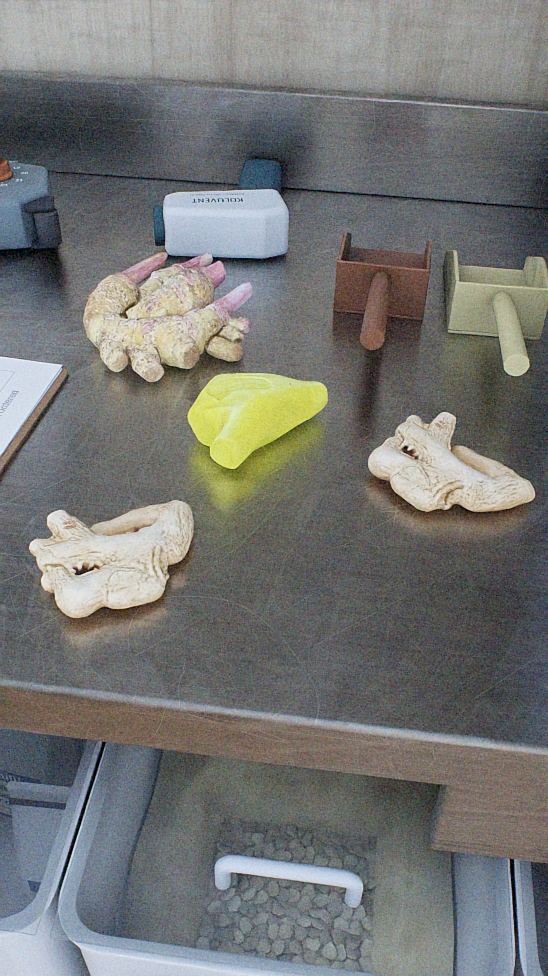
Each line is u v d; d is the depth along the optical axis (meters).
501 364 0.639
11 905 1.138
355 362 0.637
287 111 0.811
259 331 0.665
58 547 0.465
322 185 0.851
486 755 0.412
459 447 0.550
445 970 0.723
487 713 0.419
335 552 0.495
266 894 0.810
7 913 1.130
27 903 1.141
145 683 0.427
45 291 0.702
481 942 0.651
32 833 0.992
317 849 0.846
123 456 0.553
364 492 0.533
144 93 0.816
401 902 0.772
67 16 0.797
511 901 0.624
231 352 0.620
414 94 0.804
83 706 0.427
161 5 0.782
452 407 0.599
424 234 0.792
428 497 0.511
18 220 0.723
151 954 0.592
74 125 0.843
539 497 0.533
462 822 0.489
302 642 0.448
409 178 0.836
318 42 0.786
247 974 0.585
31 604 0.462
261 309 0.688
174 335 0.610
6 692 0.428
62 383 0.606
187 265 0.693
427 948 0.738
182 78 0.821
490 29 0.761
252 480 0.539
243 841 0.850
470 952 0.684
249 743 0.429
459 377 0.626
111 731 0.438
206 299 0.648
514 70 0.780
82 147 0.857
